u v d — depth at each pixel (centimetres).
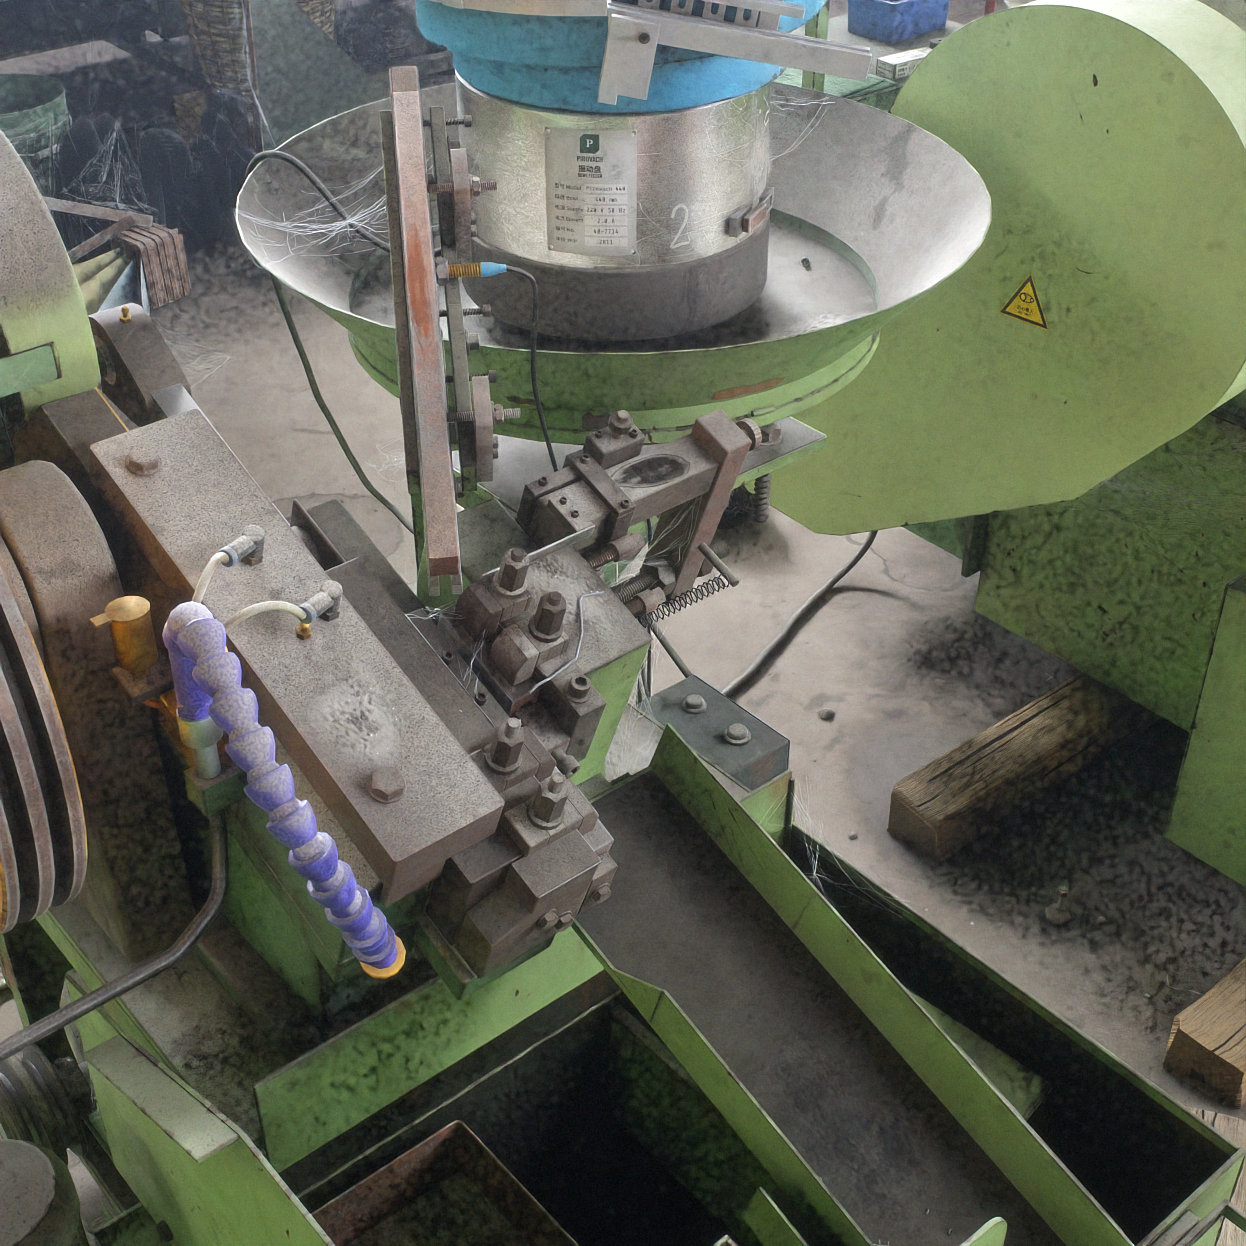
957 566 274.8
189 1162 105.6
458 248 137.2
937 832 214.6
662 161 156.5
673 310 164.9
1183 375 182.8
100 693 118.0
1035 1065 132.7
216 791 110.3
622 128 154.0
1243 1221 114.9
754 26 144.5
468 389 130.1
